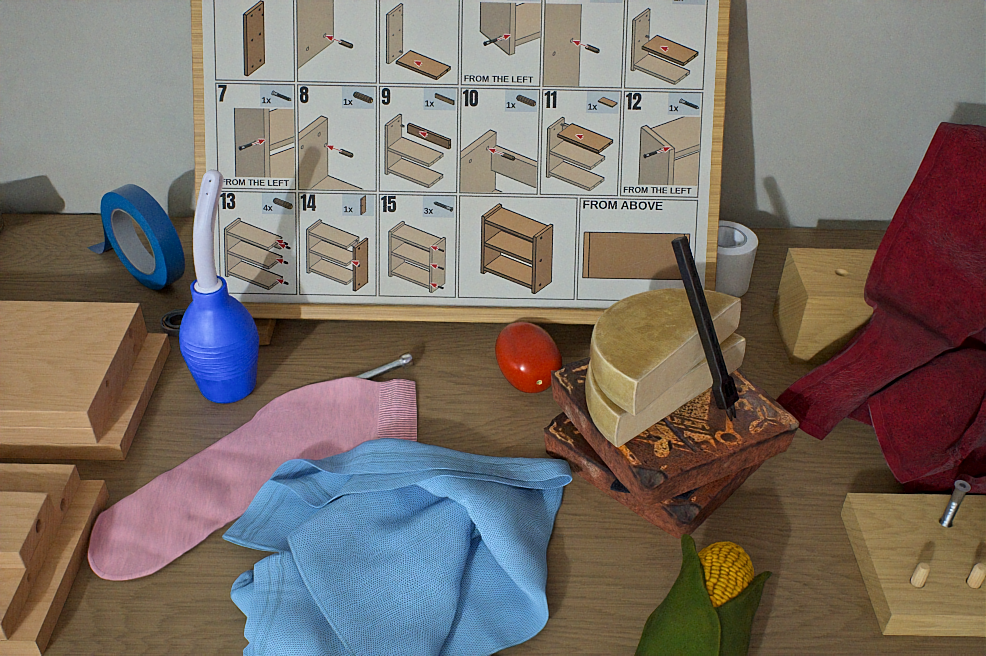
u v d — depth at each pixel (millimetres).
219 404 775
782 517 694
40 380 722
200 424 757
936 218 747
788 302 836
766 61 897
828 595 643
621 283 832
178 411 768
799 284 807
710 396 710
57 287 893
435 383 799
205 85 807
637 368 641
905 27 876
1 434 711
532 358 761
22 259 927
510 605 629
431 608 613
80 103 928
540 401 785
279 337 842
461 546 646
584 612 629
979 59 894
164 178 978
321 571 622
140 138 950
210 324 724
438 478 679
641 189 820
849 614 631
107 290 891
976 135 724
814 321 799
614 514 694
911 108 925
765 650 610
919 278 767
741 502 705
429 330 854
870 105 923
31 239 954
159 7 870
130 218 892
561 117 811
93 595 633
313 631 586
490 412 774
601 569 656
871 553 643
